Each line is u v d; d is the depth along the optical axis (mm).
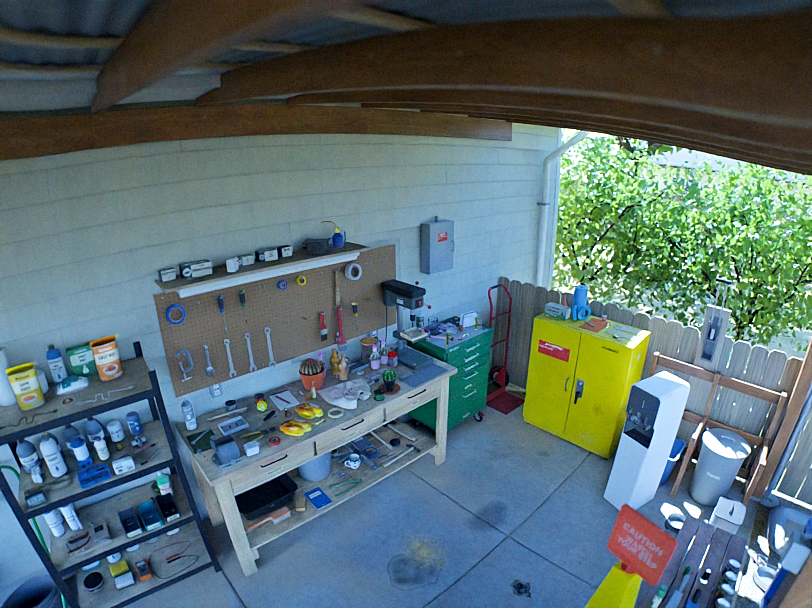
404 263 3535
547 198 4633
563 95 1252
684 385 2574
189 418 2403
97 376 1989
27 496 1568
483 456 3580
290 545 2662
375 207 3191
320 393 2875
